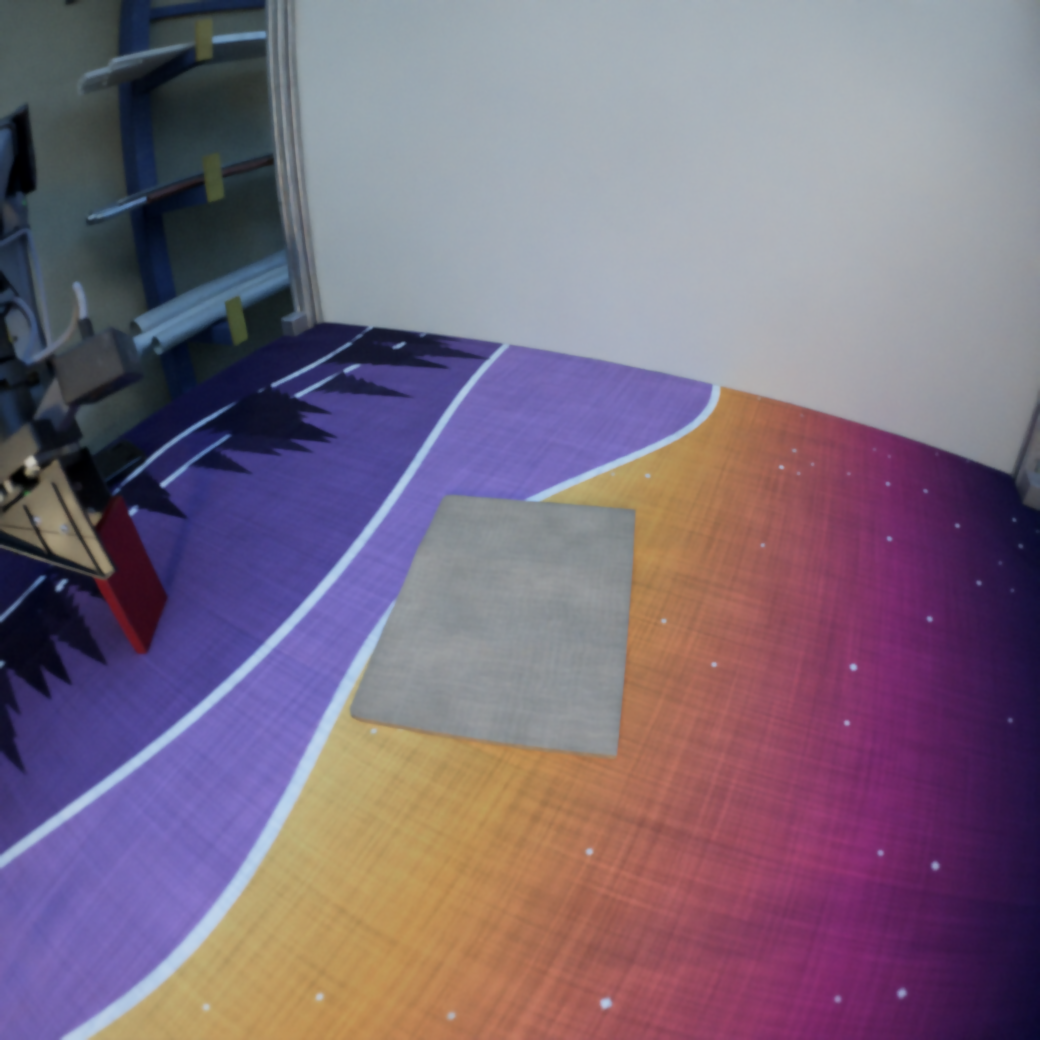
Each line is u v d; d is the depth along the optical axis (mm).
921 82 339
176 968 197
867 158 420
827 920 219
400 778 297
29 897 201
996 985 156
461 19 495
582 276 639
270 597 403
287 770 298
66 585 411
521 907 242
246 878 245
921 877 225
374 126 623
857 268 491
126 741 302
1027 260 382
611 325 658
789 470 510
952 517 453
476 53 518
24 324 394
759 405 605
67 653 353
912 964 188
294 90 619
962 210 396
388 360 712
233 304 1246
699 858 256
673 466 516
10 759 273
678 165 516
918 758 282
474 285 706
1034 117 283
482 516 461
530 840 270
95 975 178
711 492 485
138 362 339
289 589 409
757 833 263
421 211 673
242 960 209
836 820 262
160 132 1160
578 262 631
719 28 404
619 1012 198
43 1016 139
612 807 283
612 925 233
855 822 259
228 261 1587
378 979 211
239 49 1024
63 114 844
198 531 463
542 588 399
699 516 461
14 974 153
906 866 232
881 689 324
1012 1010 137
